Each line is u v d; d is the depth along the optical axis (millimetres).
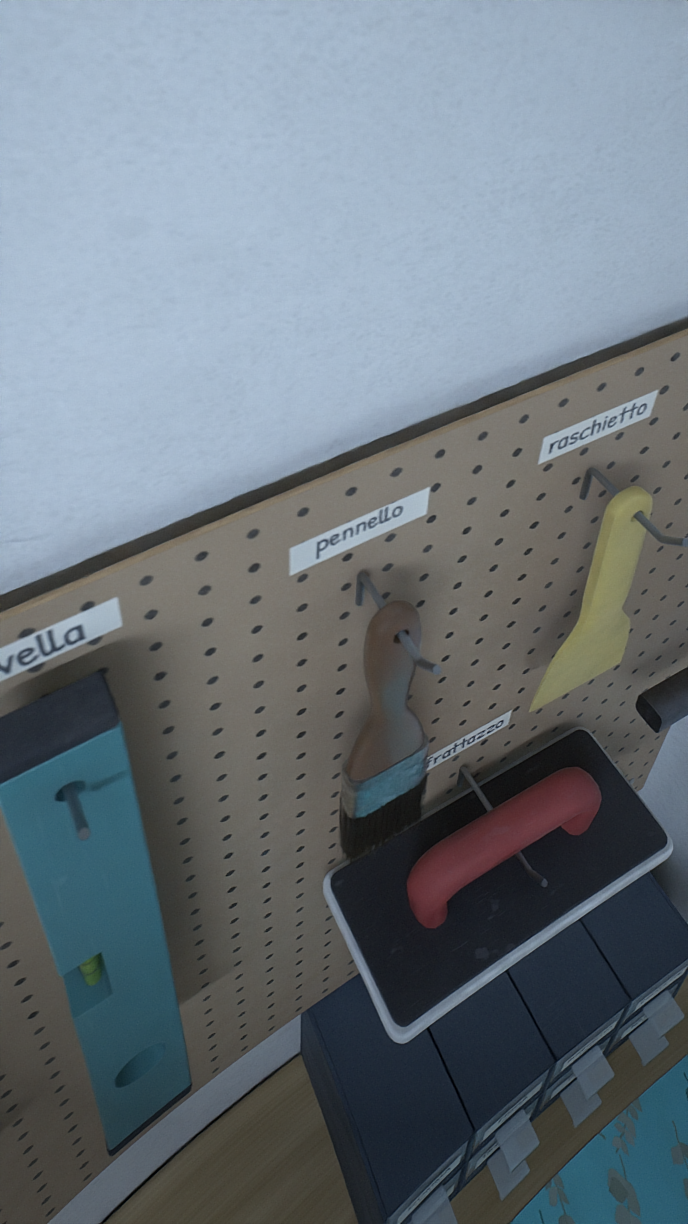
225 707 507
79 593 397
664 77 423
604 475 567
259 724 536
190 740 509
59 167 307
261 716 532
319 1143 946
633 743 900
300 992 828
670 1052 1001
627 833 718
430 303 436
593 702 784
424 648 582
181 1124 920
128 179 321
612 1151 952
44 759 375
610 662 641
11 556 398
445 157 387
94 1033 517
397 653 474
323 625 509
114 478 401
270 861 648
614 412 529
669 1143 959
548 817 670
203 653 468
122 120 308
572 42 384
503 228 430
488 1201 927
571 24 379
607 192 451
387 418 471
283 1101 965
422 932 667
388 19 335
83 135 304
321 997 864
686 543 496
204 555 424
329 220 376
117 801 416
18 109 290
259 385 412
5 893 503
